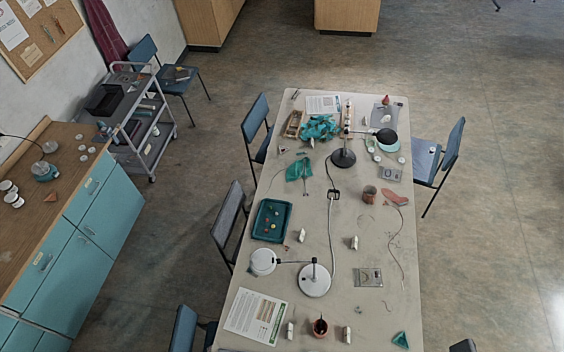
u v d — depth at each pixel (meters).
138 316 2.474
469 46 4.382
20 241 1.926
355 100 2.747
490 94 3.793
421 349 1.620
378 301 1.766
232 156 3.395
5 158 2.245
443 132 3.468
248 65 4.344
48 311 2.069
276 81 4.113
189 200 3.088
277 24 4.943
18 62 2.254
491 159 3.224
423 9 5.018
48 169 2.193
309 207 2.139
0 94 2.171
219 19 4.291
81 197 2.244
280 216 2.099
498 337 2.285
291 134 2.528
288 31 4.810
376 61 4.273
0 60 2.149
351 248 1.944
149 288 2.599
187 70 3.527
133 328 2.424
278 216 2.100
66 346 2.244
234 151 3.436
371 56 4.344
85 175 2.213
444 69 4.110
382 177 2.252
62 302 2.171
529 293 2.452
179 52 4.361
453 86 3.907
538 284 2.488
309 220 2.081
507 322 2.339
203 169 3.307
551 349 2.227
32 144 2.408
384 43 4.513
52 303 2.093
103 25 2.956
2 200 2.112
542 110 3.600
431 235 2.767
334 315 1.733
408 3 5.149
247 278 1.873
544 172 3.104
